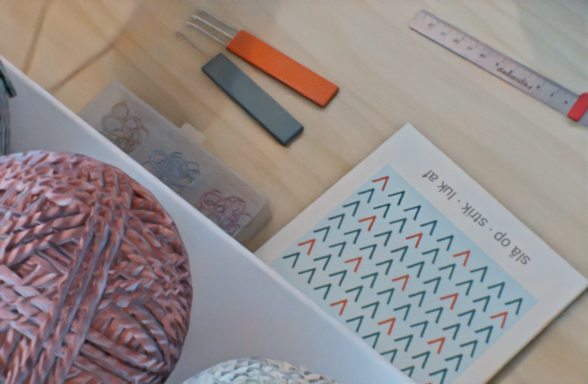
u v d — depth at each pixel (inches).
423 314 25.84
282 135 28.33
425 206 27.08
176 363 10.85
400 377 11.52
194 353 11.78
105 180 10.48
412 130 28.06
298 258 26.70
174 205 12.59
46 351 9.61
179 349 10.63
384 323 25.81
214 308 12.00
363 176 27.57
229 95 29.06
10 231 9.76
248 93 28.97
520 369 25.32
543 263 26.20
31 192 10.07
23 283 9.58
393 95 28.82
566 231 26.77
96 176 10.41
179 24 30.31
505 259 26.31
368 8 30.11
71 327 9.63
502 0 29.93
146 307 10.12
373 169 27.64
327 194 27.42
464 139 28.10
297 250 26.79
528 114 28.29
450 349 25.42
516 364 25.38
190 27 30.24
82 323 9.64
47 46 30.29
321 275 26.46
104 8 30.73
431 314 25.83
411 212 27.04
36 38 30.44
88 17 30.63
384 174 27.56
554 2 29.78
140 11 30.60
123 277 9.93
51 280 9.63
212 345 11.81
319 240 26.87
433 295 26.03
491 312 25.75
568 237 26.70
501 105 28.47
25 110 13.31
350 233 26.90
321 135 28.44
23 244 9.71
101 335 9.75
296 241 26.90
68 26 30.54
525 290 25.93
